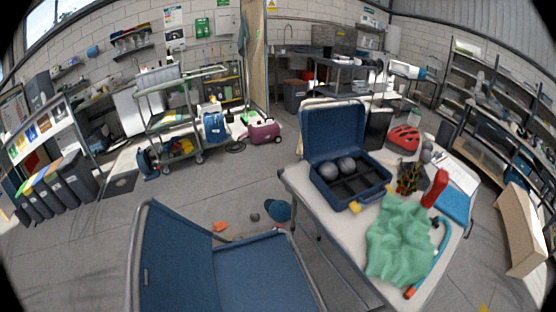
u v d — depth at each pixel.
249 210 1.393
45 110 0.697
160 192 1.501
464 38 2.111
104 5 1.095
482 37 1.633
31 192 0.621
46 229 0.785
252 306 0.520
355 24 3.435
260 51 2.043
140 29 1.650
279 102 3.224
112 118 2.278
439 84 3.323
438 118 3.156
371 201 0.516
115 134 2.452
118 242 1.021
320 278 0.968
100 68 1.698
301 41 3.235
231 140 1.877
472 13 1.525
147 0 1.516
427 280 0.328
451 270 0.819
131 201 1.380
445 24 2.375
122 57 1.854
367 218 0.520
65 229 0.919
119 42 1.675
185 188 1.558
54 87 1.173
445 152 0.818
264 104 2.457
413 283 0.323
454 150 2.112
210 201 1.451
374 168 0.668
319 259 1.073
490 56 1.679
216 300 0.475
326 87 2.251
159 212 0.497
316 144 0.661
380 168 0.646
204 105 2.604
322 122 0.633
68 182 1.006
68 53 1.109
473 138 2.547
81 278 0.642
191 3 1.934
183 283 0.429
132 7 1.444
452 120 2.974
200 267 0.536
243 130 2.396
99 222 1.121
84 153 1.770
